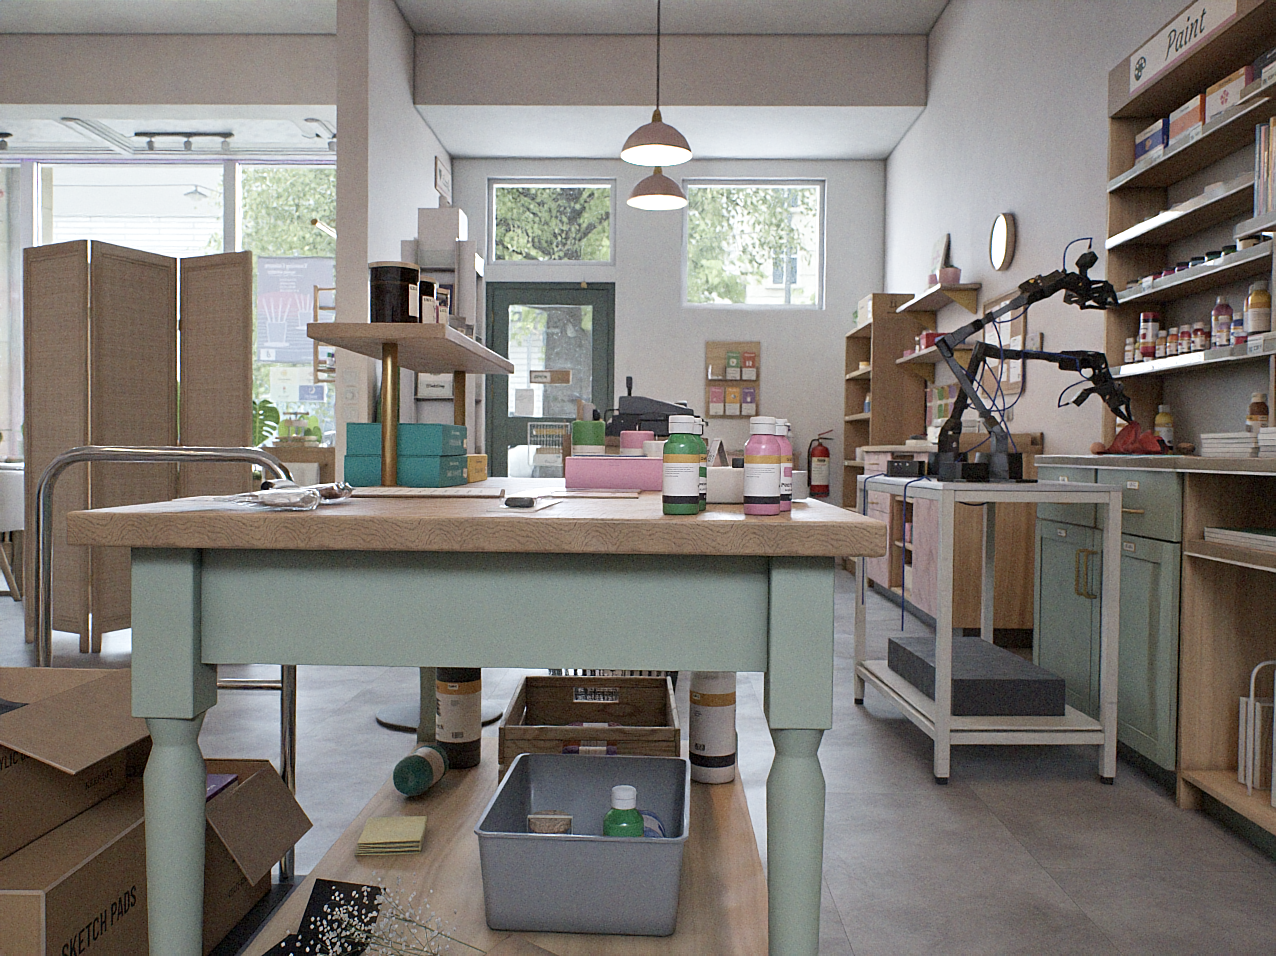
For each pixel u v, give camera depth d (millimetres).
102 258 4361
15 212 9340
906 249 7325
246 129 7449
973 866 2208
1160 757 2639
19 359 9387
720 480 1230
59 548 4439
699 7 6413
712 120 7131
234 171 8154
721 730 1922
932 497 2813
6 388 9380
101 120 7278
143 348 4568
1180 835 2401
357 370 5872
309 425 7573
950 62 6242
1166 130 3288
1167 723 2605
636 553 958
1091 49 4170
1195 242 3319
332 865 1533
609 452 4706
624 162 8089
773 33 6799
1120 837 2385
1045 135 4665
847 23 6628
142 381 4567
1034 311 4779
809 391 8098
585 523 956
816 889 1011
